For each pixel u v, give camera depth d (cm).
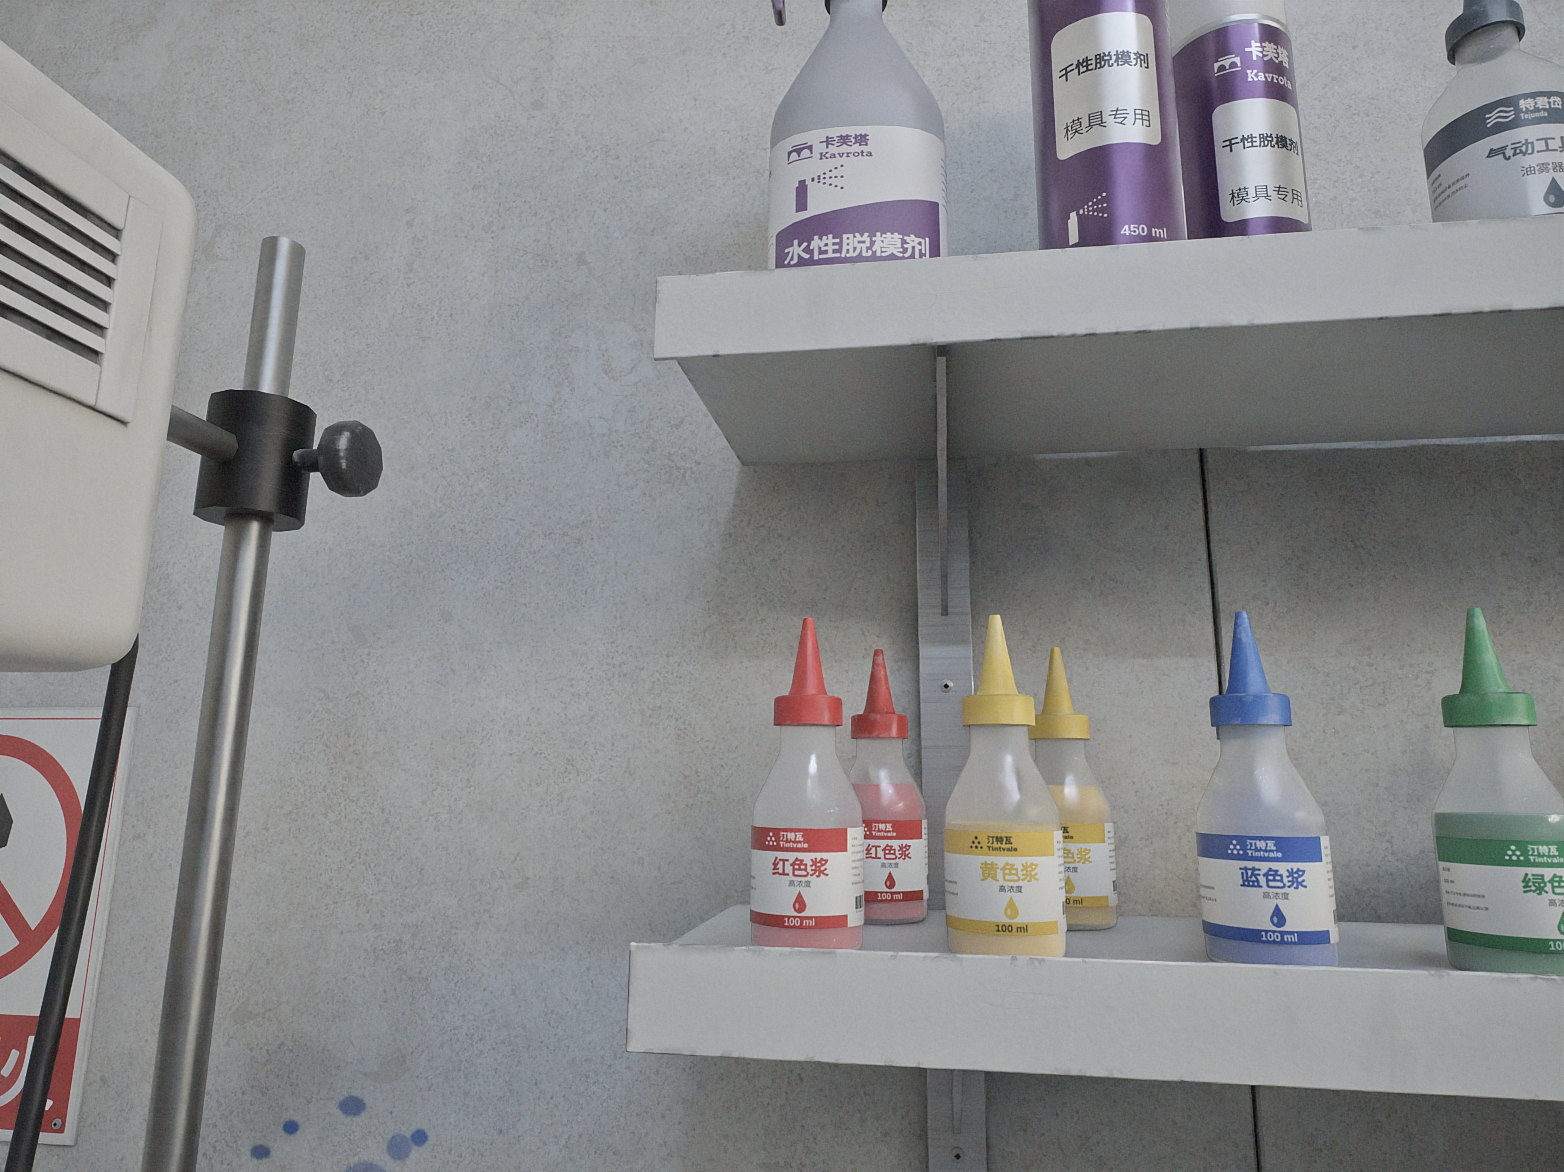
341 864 60.2
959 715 55.2
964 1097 51.2
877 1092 53.0
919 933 44.9
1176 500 57.0
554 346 65.3
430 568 63.3
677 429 62.7
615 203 66.8
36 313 27.2
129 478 30.6
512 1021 56.7
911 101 48.8
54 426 28.0
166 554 66.5
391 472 65.2
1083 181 43.9
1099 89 44.3
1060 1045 33.8
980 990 34.5
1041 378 46.6
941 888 53.5
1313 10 61.9
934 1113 51.3
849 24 51.6
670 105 67.7
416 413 65.8
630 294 65.2
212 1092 58.5
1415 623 53.7
